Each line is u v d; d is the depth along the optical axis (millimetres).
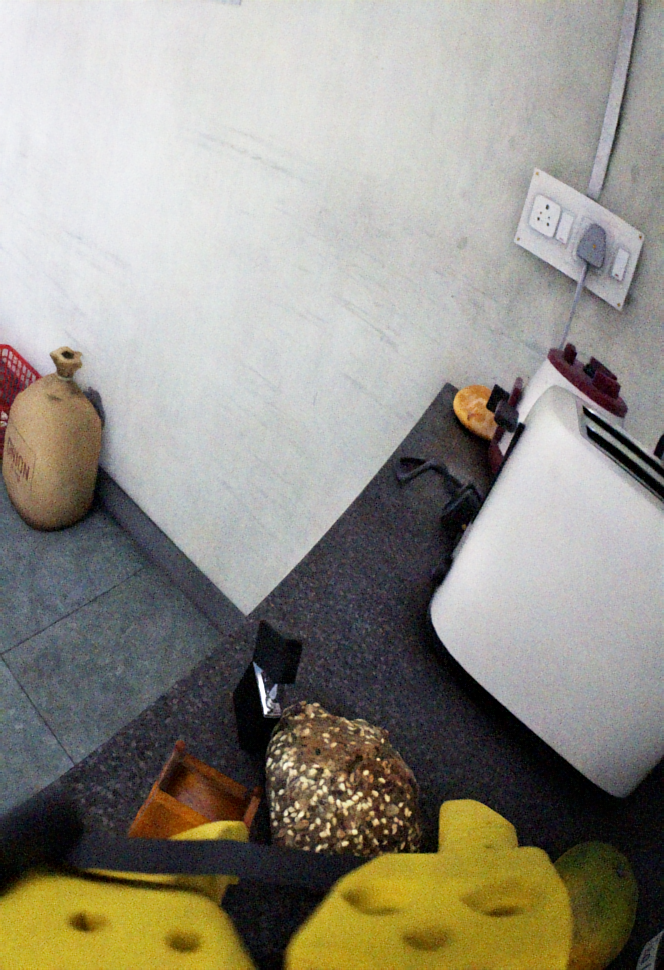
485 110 734
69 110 1585
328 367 1061
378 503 508
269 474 1207
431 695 316
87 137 1539
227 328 1254
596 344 628
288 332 1128
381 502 511
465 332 825
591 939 108
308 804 221
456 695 316
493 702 294
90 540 1556
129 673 1214
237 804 188
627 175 546
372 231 948
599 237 564
